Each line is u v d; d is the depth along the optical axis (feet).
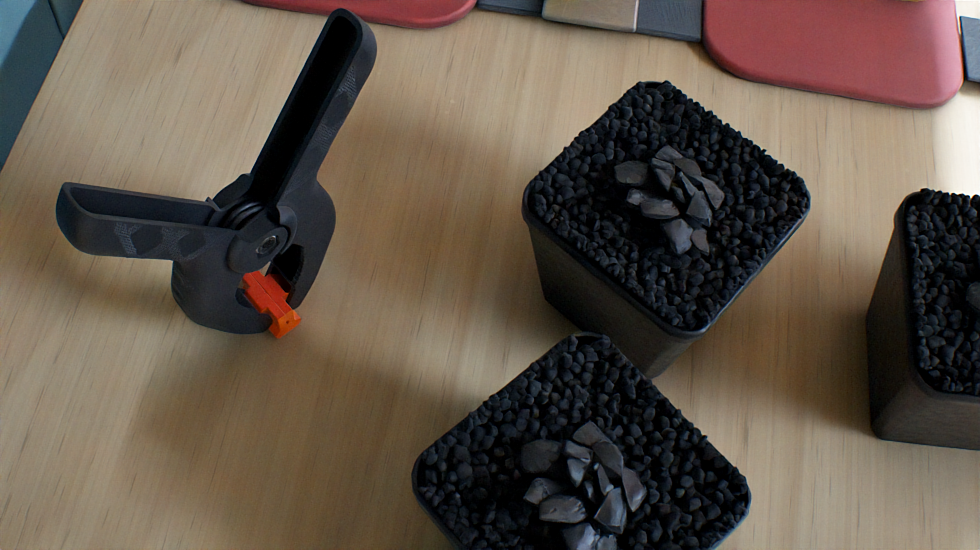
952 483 1.420
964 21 1.852
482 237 1.649
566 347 1.256
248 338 1.554
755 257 1.320
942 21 1.865
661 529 1.138
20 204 1.681
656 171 1.357
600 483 1.141
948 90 1.776
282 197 1.337
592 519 1.137
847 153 1.735
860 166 1.720
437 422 1.484
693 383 1.513
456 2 1.880
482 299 1.590
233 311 1.442
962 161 1.725
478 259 1.628
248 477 1.438
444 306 1.584
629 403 1.231
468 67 1.833
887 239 1.643
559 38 1.869
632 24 1.840
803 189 1.379
